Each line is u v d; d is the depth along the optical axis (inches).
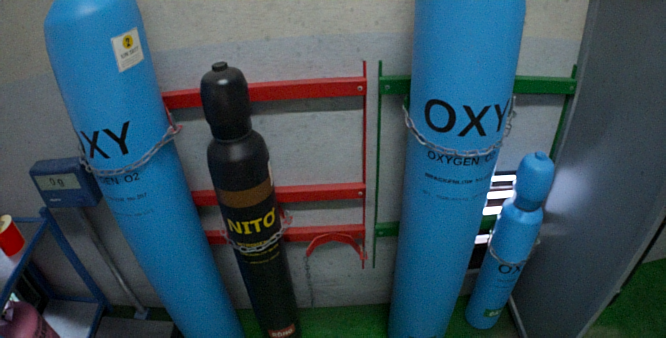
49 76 33.87
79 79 24.36
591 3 31.07
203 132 39.60
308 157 42.18
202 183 43.73
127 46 25.60
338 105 38.49
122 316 57.47
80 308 54.80
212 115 31.15
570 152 39.59
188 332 45.64
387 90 36.40
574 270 38.95
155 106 30.28
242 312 59.07
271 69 35.79
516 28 24.44
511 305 55.13
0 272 36.51
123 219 33.21
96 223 47.19
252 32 33.44
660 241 56.86
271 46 34.39
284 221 41.61
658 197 24.96
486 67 25.58
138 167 30.40
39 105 35.79
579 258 38.01
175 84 36.03
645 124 26.64
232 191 34.84
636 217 28.43
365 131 39.93
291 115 38.95
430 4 24.91
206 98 30.31
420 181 33.91
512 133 41.23
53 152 39.78
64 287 56.67
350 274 54.85
